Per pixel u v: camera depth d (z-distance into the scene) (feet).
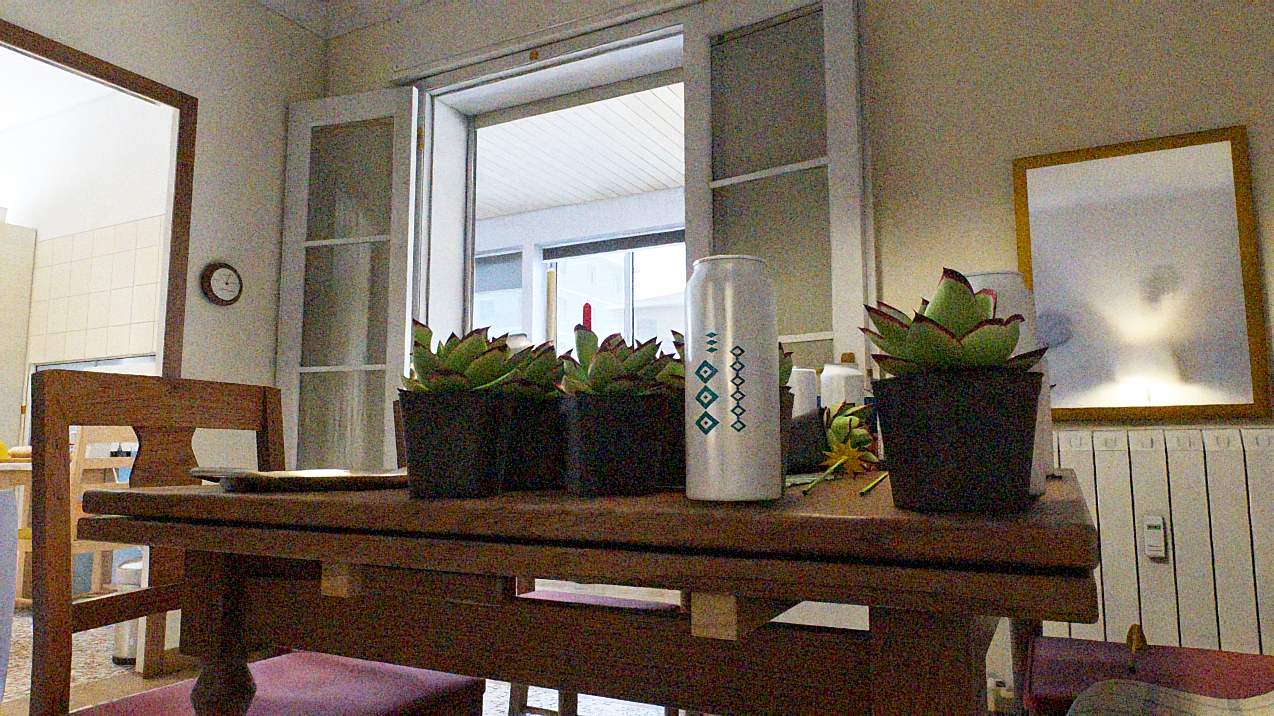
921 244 8.090
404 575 2.074
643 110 14.327
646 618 2.040
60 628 3.584
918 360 1.729
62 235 15.337
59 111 15.838
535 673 2.172
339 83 12.225
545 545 1.858
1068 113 7.595
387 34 11.859
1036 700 3.756
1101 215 7.315
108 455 12.922
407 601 2.397
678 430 2.670
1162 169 7.131
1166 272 7.039
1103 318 7.227
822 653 1.834
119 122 14.836
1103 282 7.255
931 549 1.481
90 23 9.369
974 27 8.064
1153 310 7.058
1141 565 6.704
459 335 11.683
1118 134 7.386
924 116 8.201
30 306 15.572
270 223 11.393
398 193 11.046
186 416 4.432
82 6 9.300
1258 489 6.398
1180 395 6.906
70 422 3.846
